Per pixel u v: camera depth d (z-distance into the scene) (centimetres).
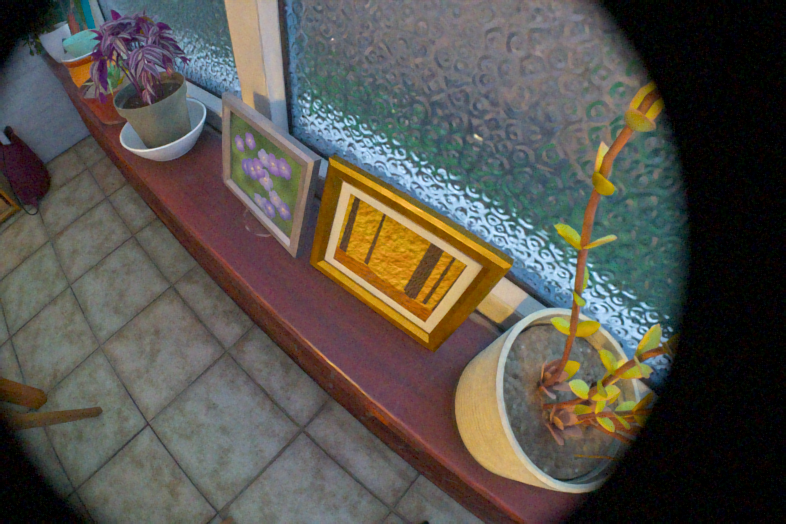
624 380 20.9
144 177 49.7
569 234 11.9
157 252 112.6
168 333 94.8
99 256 111.1
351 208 31.4
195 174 49.7
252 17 31.2
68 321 95.0
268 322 73.0
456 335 34.7
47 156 144.7
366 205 29.9
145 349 91.4
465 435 25.8
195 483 70.3
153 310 99.2
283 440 78.2
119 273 107.0
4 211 119.7
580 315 23.7
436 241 26.8
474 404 24.2
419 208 25.6
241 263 40.1
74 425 75.5
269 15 30.7
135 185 117.0
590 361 22.9
